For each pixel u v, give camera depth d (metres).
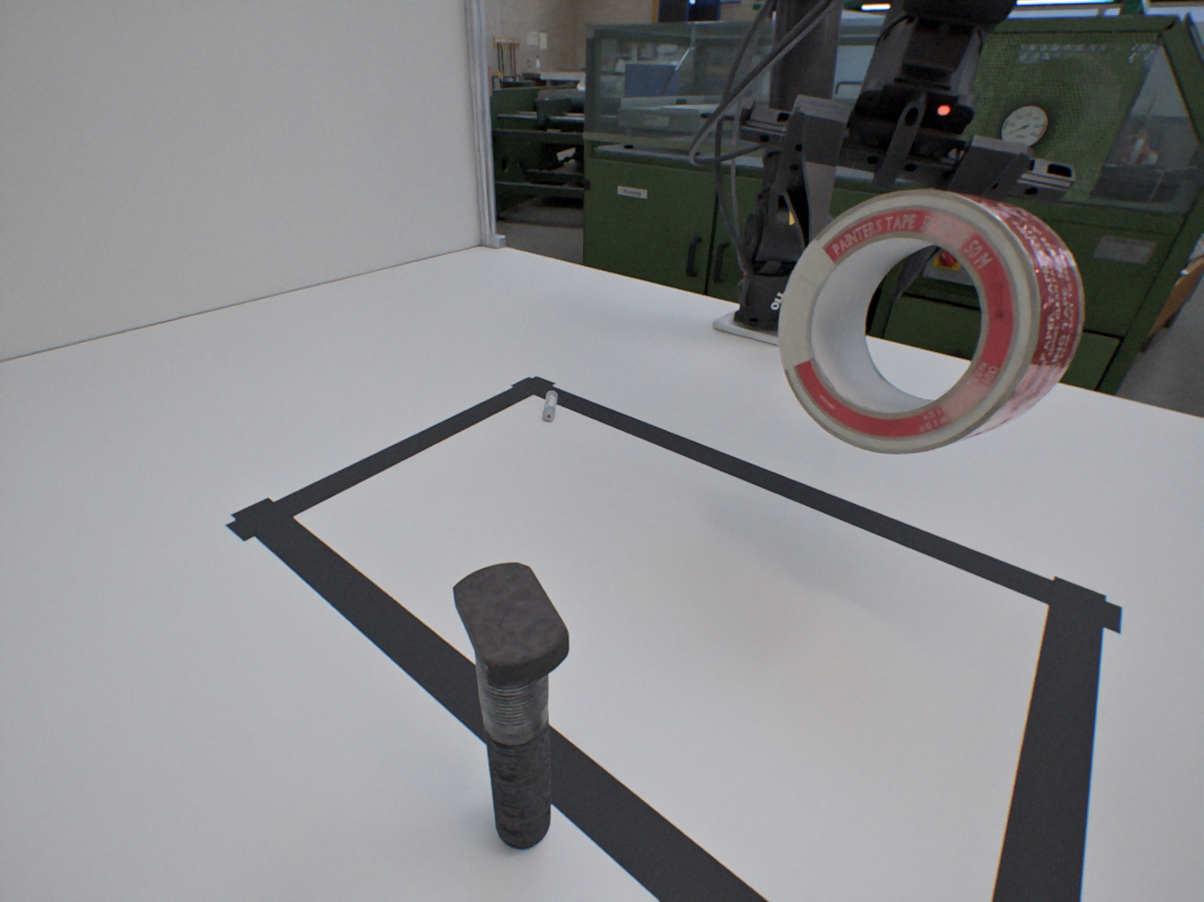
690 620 0.330
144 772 0.254
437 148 0.881
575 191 4.112
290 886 0.220
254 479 0.433
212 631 0.317
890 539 0.390
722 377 0.591
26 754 0.260
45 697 0.283
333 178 0.779
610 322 0.713
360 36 0.744
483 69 0.874
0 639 0.310
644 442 0.486
